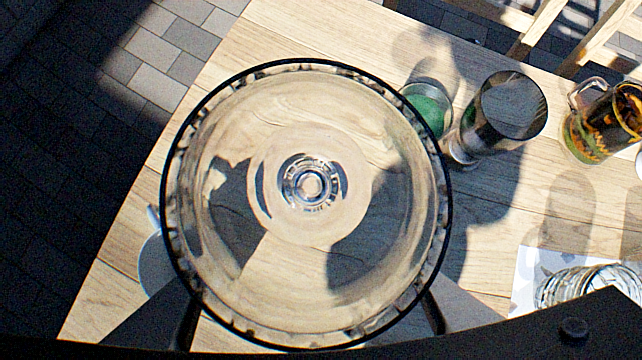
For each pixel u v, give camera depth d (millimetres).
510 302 387
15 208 470
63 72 735
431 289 92
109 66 833
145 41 941
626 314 61
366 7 582
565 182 528
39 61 701
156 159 318
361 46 537
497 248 429
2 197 461
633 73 924
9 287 368
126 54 884
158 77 905
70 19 826
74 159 636
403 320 333
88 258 524
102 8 911
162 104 868
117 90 811
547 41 1693
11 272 388
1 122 547
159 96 876
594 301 66
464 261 404
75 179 611
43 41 736
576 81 1613
